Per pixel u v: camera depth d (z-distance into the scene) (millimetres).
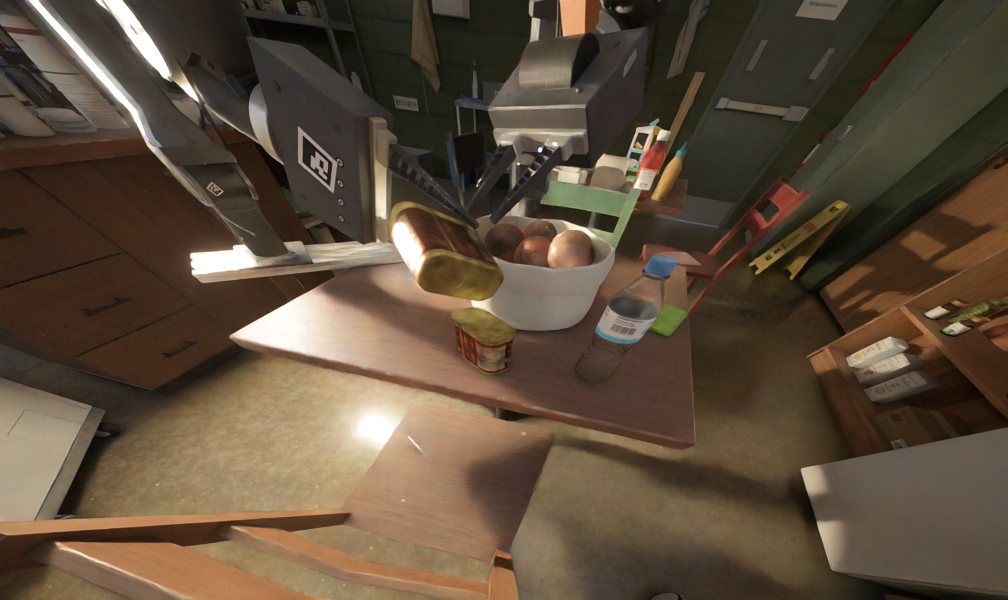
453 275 261
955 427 1108
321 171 256
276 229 1210
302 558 276
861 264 2033
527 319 445
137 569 176
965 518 691
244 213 438
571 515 987
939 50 1564
